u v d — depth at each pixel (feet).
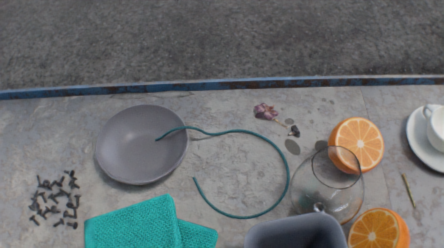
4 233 2.205
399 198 2.247
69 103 2.779
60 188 2.317
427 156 2.352
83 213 2.280
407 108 2.633
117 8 7.612
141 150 2.489
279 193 2.313
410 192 2.245
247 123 2.614
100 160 2.324
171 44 6.923
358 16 7.215
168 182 2.385
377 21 7.125
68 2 7.851
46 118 2.708
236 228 2.199
